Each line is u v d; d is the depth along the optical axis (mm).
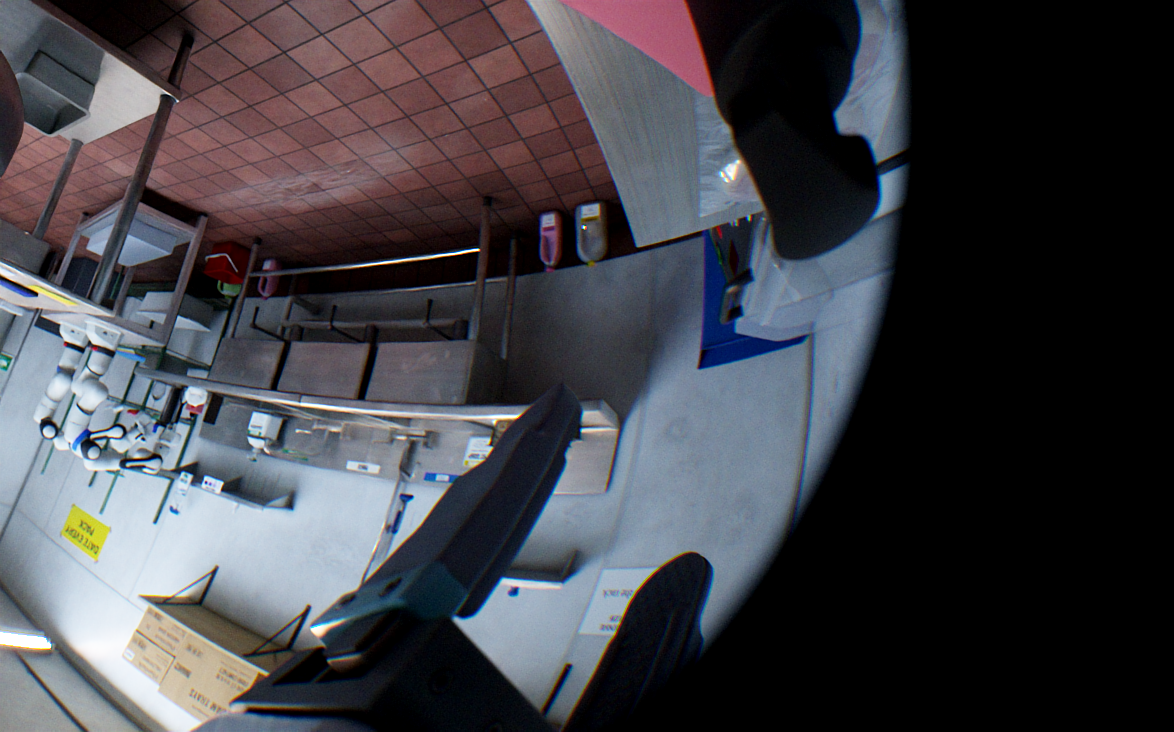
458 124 1602
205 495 2807
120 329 2661
